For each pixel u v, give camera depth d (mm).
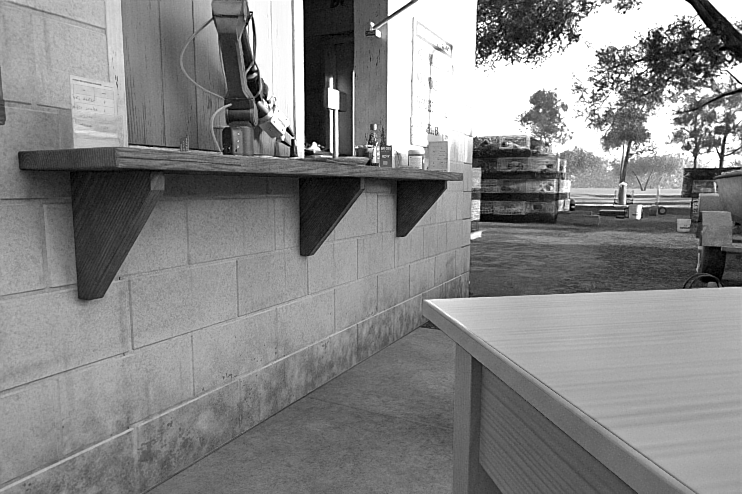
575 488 318
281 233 1930
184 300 1538
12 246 1113
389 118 2661
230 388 1737
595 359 331
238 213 1720
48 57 1155
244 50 1512
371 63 2653
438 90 3183
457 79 3530
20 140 1114
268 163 1347
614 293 537
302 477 1532
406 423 1883
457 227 3716
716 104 37430
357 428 1843
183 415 1563
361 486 1487
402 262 2911
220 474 1546
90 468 1303
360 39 2667
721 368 315
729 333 391
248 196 1764
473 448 463
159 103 1432
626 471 219
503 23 12598
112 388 1346
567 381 293
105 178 1153
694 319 432
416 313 3135
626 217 14547
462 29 3558
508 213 13518
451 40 3380
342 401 2074
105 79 1278
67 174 1208
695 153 35905
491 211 12492
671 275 5066
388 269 2761
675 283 4645
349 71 4275
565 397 271
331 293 2264
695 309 468
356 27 2671
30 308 1152
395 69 2683
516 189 13303
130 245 1183
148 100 1400
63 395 1231
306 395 2146
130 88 1350
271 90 1846
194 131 1548
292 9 1926
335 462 1616
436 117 3181
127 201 1127
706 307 475
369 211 2526
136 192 1111
